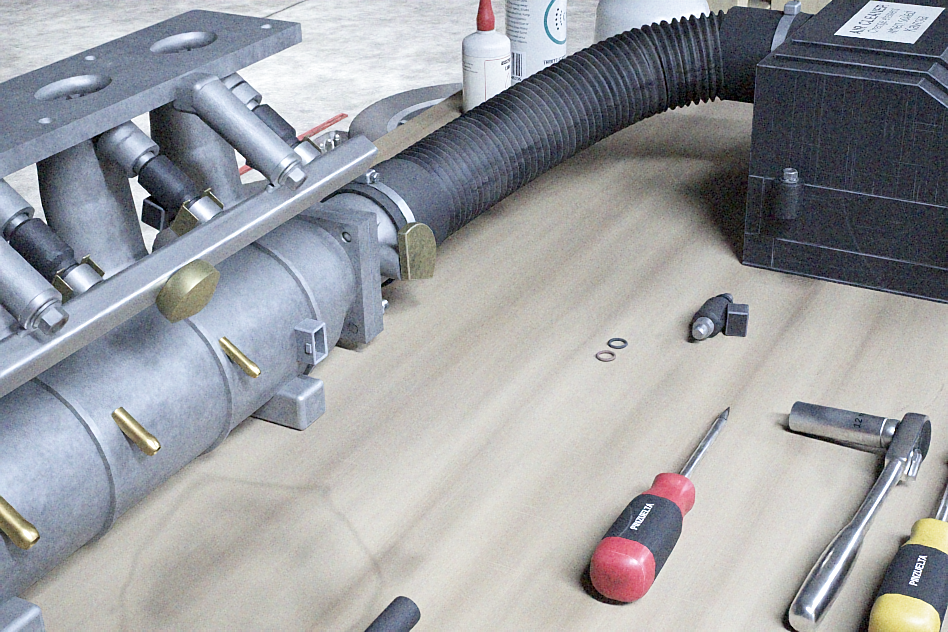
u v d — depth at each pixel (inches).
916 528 28.96
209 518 31.29
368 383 36.51
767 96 39.70
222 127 30.32
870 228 39.85
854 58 39.73
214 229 29.03
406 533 30.60
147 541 30.57
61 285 26.39
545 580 29.01
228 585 29.13
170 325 31.07
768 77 39.45
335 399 35.82
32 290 24.37
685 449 33.32
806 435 33.74
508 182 42.78
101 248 30.79
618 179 48.82
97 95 29.46
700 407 35.02
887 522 30.52
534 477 32.42
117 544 30.50
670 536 28.90
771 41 43.85
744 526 30.52
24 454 27.13
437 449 33.59
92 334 26.21
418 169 40.28
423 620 27.97
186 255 28.15
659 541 28.40
